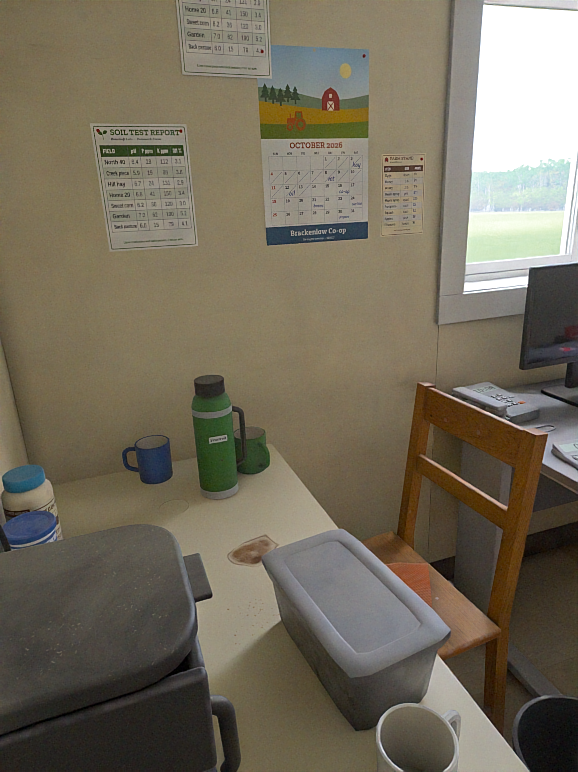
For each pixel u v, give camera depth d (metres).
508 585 1.186
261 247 1.411
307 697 0.712
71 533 1.102
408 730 0.598
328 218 1.449
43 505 0.952
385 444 1.736
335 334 1.559
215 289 1.403
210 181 1.321
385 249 1.534
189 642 0.391
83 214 1.248
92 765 0.370
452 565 1.999
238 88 1.282
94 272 1.292
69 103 1.177
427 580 1.304
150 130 1.244
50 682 0.355
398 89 1.413
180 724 0.386
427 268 1.599
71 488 1.283
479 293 1.667
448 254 1.589
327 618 0.691
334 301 1.528
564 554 2.130
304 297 1.493
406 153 1.471
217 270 1.390
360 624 0.679
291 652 0.784
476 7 1.403
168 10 1.190
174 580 0.445
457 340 1.712
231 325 1.445
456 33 1.405
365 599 0.721
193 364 1.441
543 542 2.134
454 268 1.610
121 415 1.416
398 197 1.500
